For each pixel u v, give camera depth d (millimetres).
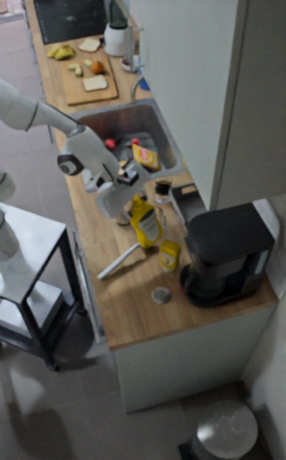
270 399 1965
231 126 929
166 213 1887
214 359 1979
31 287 1837
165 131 2161
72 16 2798
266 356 1913
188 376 2070
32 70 3984
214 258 1385
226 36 786
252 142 984
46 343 2168
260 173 1076
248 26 749
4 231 1791
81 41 2631
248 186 1103
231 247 1406
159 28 1164
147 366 1816
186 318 1619
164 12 1089
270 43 788
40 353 2226
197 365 1978
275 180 1114
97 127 2311
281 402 1841
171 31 1075
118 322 1615
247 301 1651
